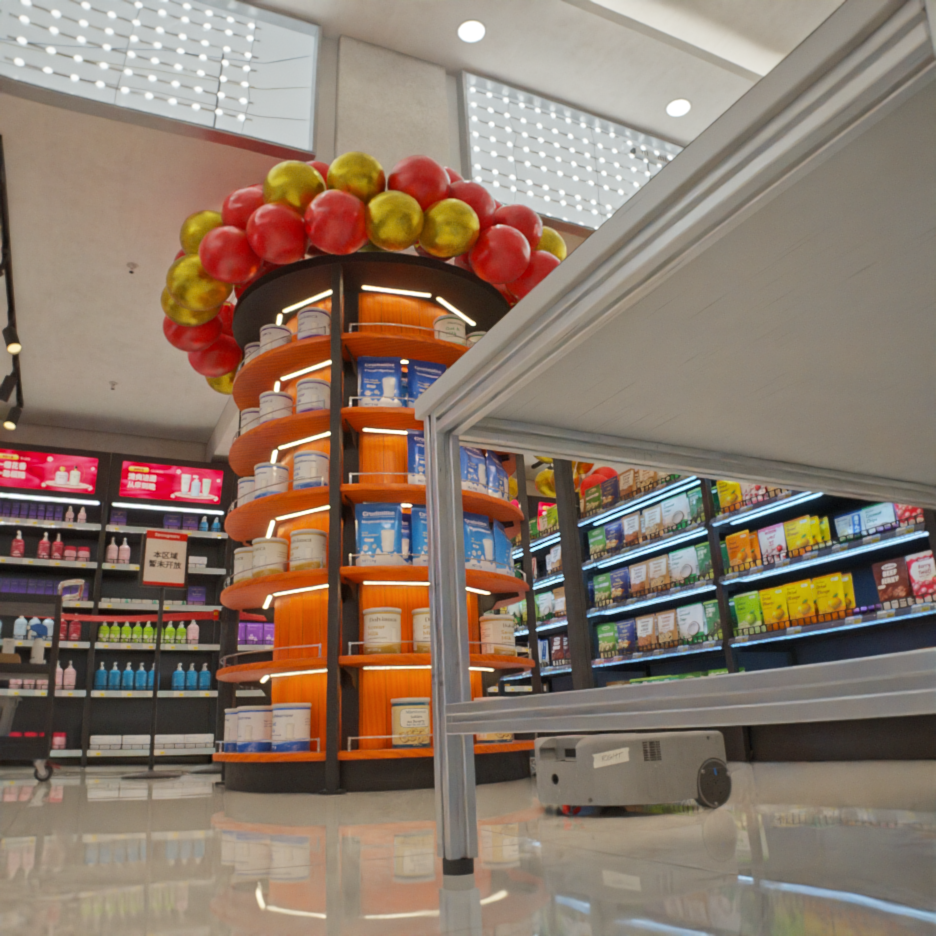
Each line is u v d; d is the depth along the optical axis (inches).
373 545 106.80
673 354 40.56
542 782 64.48
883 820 47.57
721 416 49.13
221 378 151.24
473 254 117.25
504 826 57.25
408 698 100.46
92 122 122.93
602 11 146.63
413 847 48.44
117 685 215.74
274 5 140.27
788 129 24.12
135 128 125.04
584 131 171.17
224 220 119.05
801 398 46.79
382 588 111.19
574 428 50.12
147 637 222.95
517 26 147.53
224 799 90.57
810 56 22.59
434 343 117.64
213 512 255.57
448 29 147.72
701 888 32.16
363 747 104.18
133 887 36.30
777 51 163.16
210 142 129.54
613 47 153.03
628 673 173.73
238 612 129.57
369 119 143.41
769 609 123.95
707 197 27.36
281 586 110.77
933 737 96.49
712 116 172.28
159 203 144.09
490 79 159.44
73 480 225.34
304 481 110.83
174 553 159.98
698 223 27.37
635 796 59.11
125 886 36.54
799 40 160.42
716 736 64.11
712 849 41.98
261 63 138.87
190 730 232.26
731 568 131.60
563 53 154.36
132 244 155.83
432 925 28.23
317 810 74.59
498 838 51.04
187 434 255.26
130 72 126.18
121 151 129.99
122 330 188.82
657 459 52.78
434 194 114.33
